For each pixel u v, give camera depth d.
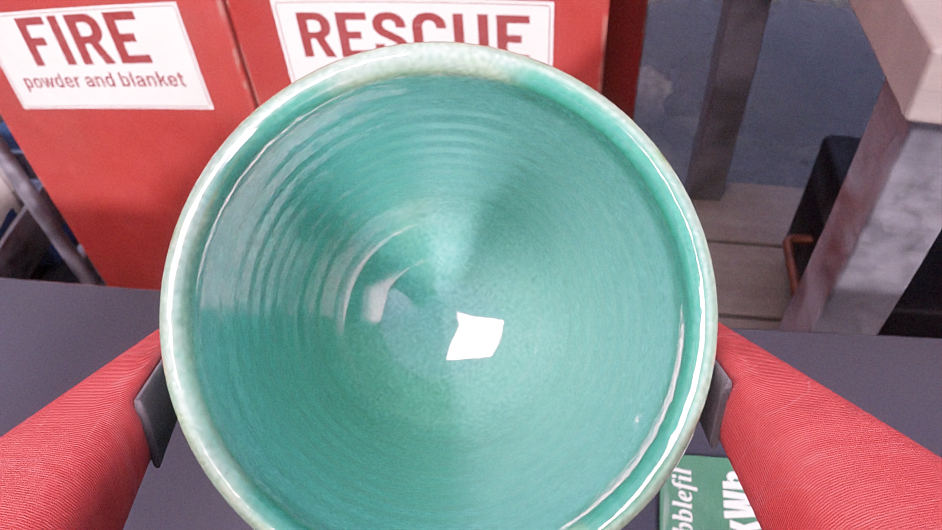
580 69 0.593
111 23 0.618
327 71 0.099
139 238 0.866
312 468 0.120
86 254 1.007
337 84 0.100
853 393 0.298
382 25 0.587
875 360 0.308
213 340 0.105
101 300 0.358
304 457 0.121
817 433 0.083
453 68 0.101
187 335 0.097
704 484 0.274
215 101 0.677
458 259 0.187
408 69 0.101
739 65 0.860
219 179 0.098
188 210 0.097
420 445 0.166
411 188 0.165
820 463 0.078
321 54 0.618
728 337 0.107
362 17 0.583
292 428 0.127
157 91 0.675
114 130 0.725
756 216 1.013
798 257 0.877
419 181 0.161
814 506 0.075
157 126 0.713
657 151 0.100
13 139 1.218
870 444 0.080
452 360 0.186
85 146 0.750
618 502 0.096
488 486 0.135
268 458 0.107
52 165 0.783
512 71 0.101
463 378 0.185
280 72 0.640
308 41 0.609
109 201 0.818
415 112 0.119
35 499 0.072
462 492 0.134
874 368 0.305
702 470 0.278
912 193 0.367
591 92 0.101
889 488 0.072
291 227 0.136
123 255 0.899
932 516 0.067
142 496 0.285
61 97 0.697
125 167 0.768
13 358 0.335
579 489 0.109
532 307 0.183
